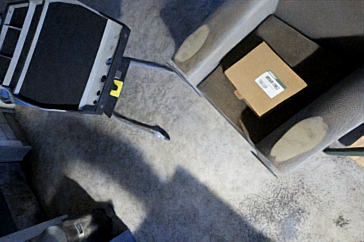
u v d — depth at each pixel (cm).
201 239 128.1
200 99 141.8
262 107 77.3
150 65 163.0
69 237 123.9
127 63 159.7
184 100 146.6
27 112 211.9
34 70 99.4
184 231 132.9
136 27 174.0
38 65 98.8
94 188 166.3
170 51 157.4
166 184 142.4
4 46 110.6
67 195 175.8
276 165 65.0
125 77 171.3
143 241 143.0
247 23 87.0
